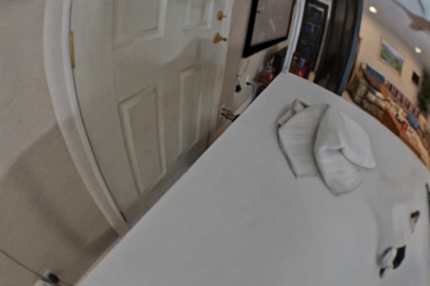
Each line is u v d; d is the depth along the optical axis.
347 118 0.314
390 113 2.174
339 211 0.230
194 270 0.165
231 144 0.314
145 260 0.165
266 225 0.213
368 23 2.380
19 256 0.221
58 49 0.279
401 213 0.210
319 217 0.223
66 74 0.341
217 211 0.223
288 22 2.682
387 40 2.236
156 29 0.578
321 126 0.287
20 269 0.198
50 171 0.397
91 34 0.358
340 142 0.253
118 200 0.784
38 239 0.348
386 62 2.634
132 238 0.181
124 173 0.763
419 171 0.333
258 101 0.436
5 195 0.215
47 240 0.395
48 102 0.329
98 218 0.675
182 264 0.169
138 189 0.936
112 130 0.610
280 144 0.322
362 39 2.808
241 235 0.202
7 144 0.220
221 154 0.295
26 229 0.294
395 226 0.190
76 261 0.564
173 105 0.902
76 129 0.447
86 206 0.589
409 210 0.211
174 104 0.906
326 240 0.195
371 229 0.198
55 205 0.435
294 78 0.617
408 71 2.164
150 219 0.203
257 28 1.420
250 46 1.366
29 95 0.259
